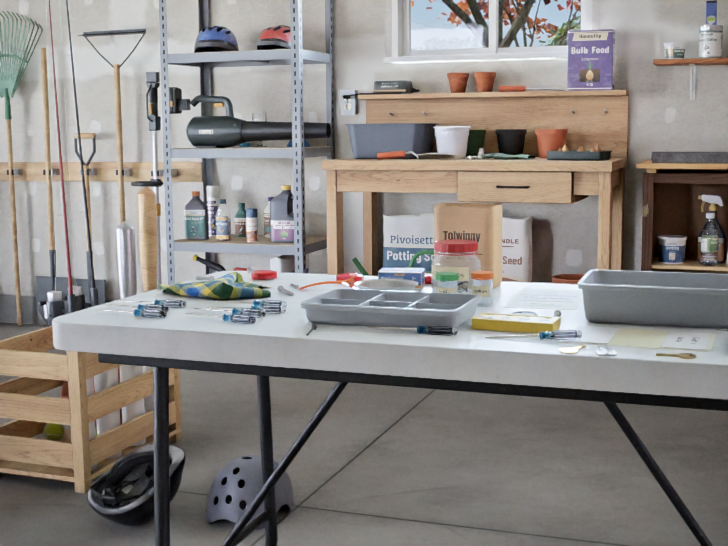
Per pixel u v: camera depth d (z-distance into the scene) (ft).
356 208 16.018
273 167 16.400
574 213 14.900
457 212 6.198
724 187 13.797
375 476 10.205
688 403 4.443
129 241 10.498
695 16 13.985
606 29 14.018
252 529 6.627
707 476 10.068
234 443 11.319
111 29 17.057
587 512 9.177
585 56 14.157
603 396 4.565
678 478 10.026
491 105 15.025
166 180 15.543
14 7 17.646
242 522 6.191
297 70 14.599
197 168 16.784
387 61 15.420
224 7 16.319
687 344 4.559
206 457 10.840
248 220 15.442
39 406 9.807
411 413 12.449
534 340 4.707
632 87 14.393
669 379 4.270
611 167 12.813
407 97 15.068
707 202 13.896
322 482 10.045
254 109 16.377
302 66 14.689
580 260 14.959
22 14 17.608
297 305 5.700
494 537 8.645
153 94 16.274
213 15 16.402
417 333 4.895
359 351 4.724
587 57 14.150
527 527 8.852
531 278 14.739
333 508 9.351
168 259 15.712
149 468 9.359
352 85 15.774
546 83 14.787
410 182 13.837
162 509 5.570
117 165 17.286
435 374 4.615
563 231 14.988
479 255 6.172
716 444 11.079
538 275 15.198
